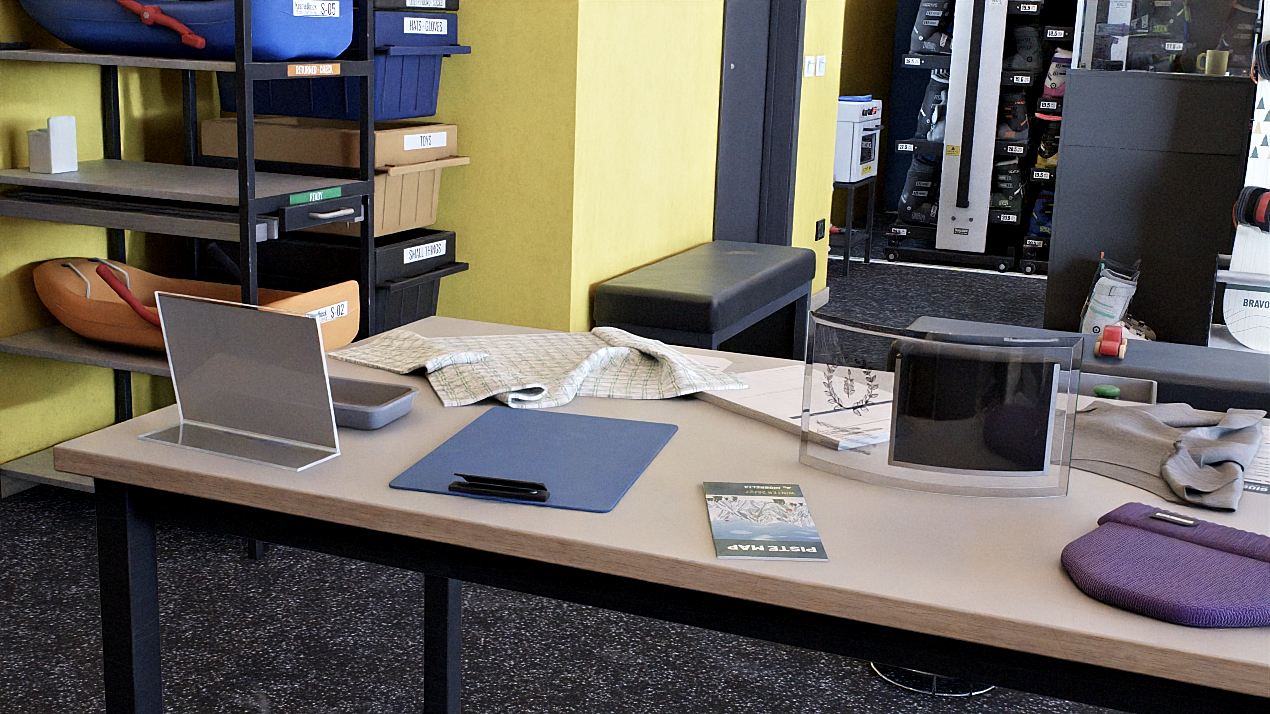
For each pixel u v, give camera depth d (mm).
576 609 3008
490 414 1694
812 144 5932
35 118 3517
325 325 3313
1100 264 5689
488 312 3952
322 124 3964
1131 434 1668
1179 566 1243
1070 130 5743
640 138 4174
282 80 3568
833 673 2754
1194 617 1156
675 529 1342
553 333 2131
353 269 3566
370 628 2879
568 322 3865
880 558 1288
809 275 4644
